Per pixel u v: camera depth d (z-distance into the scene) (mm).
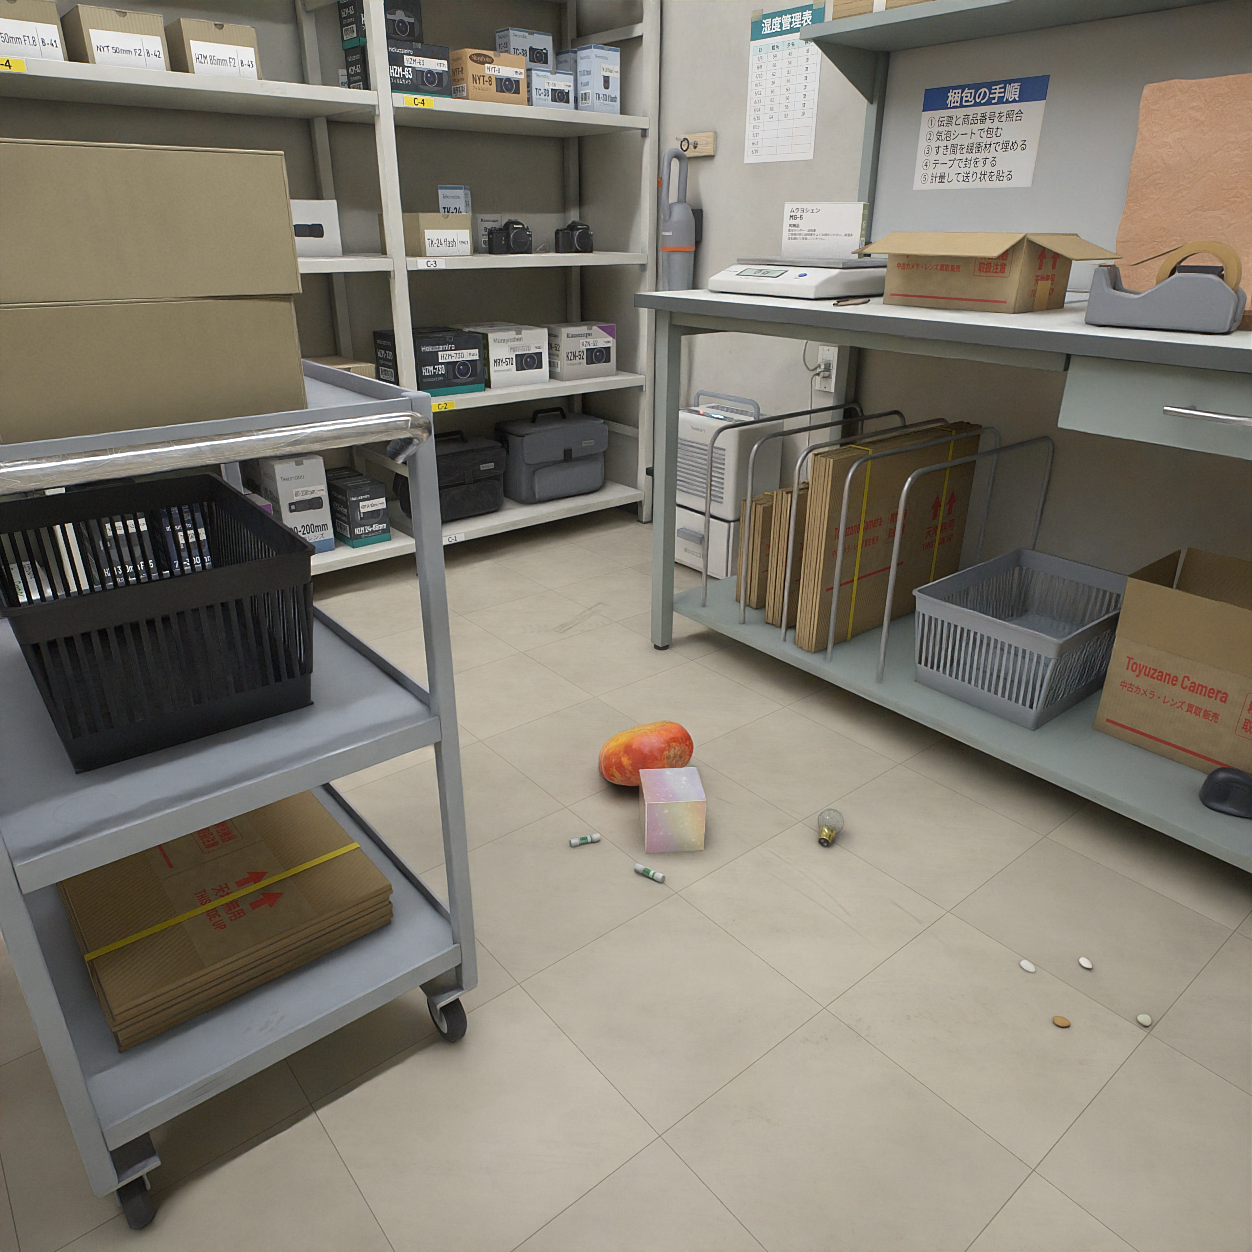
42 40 1831
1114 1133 1078
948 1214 989
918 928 1391
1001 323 1391
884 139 2201
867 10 1904
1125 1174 1032
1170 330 1311
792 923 1399
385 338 2704
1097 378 1301
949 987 1284
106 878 1150
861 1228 975
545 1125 1084
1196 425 1219
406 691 1071
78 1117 859
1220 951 1350
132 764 924
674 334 1984
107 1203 995
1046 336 1309
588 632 2390
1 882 747
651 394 3085
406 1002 1253
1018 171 1979
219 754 942
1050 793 1724
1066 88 1865
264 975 1070
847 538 1925
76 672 1102
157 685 918
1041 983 1291
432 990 1144
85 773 908
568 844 1574
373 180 2714
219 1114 1095
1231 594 1671
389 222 2341
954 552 2235
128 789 883
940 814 1661
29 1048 1180
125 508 1195
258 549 1117
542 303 3216
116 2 2198
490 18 2782
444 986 1150
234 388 787
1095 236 1894
